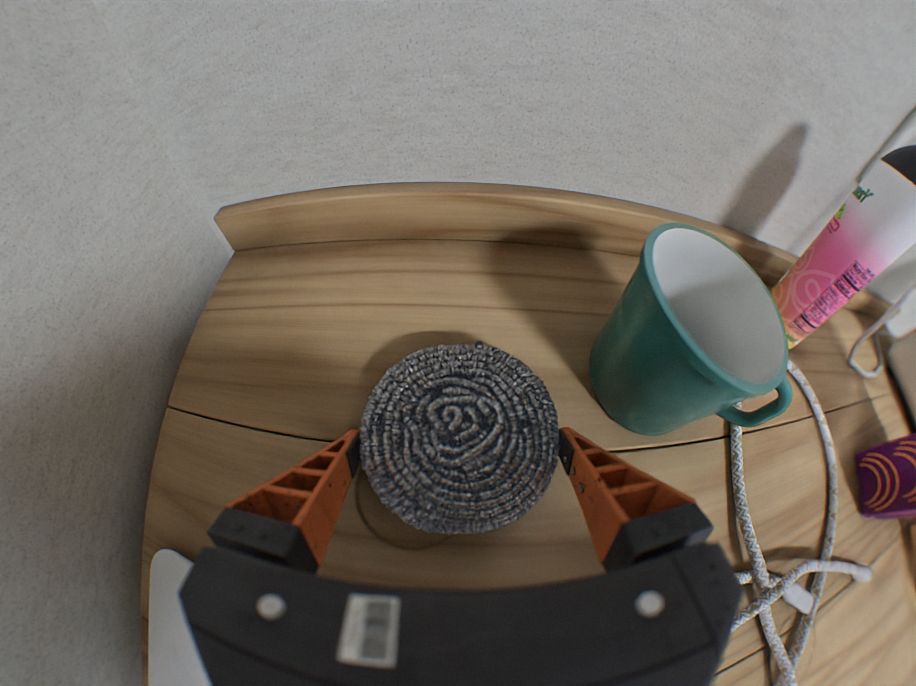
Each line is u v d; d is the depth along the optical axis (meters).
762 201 0.144
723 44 0.065
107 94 0.065
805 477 0.104
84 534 0.069
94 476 0.091
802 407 0.131
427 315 0.177
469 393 0.127
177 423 0.142
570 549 0.113
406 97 0.137
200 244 0.206
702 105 0.105
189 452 0.133
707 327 0.131
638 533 0.062
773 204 0.141
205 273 0.218
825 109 0.057
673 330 0.081
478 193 0.174
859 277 0.070
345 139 0.160
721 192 0.153
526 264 0.197
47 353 0.068
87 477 0.085
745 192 0.144
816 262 0.101
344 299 0.185
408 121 0.151
